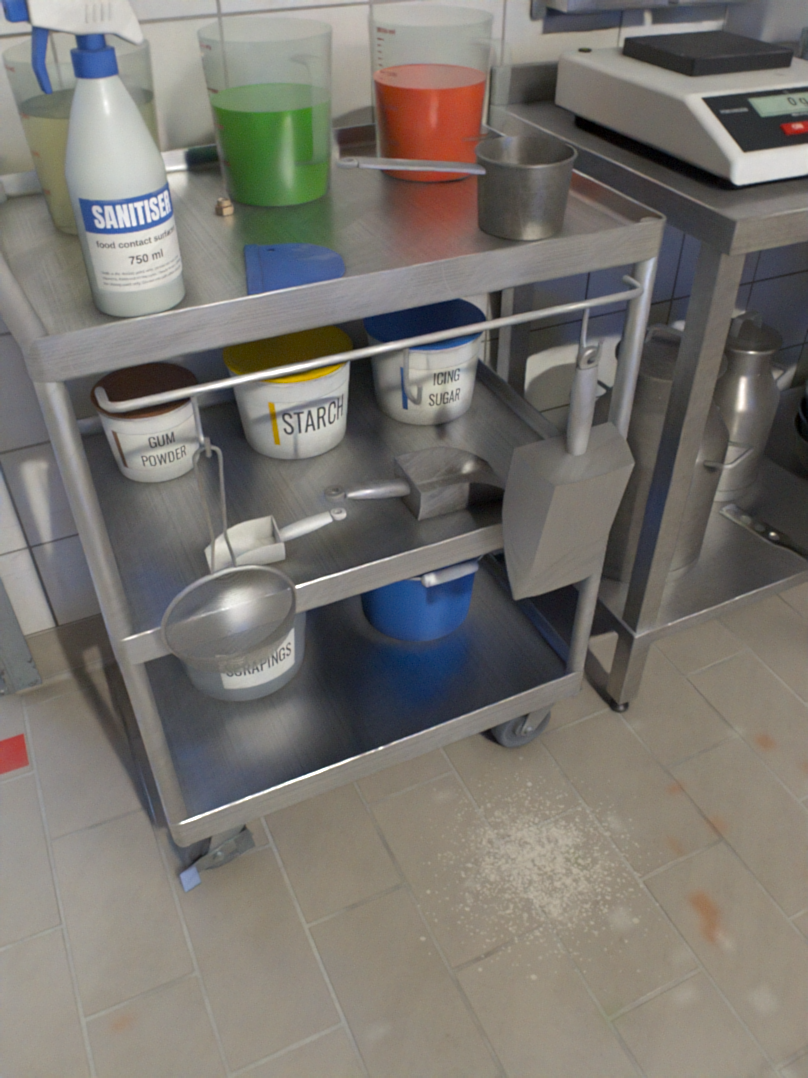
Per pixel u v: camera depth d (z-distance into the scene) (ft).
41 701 4.923
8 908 3.975
